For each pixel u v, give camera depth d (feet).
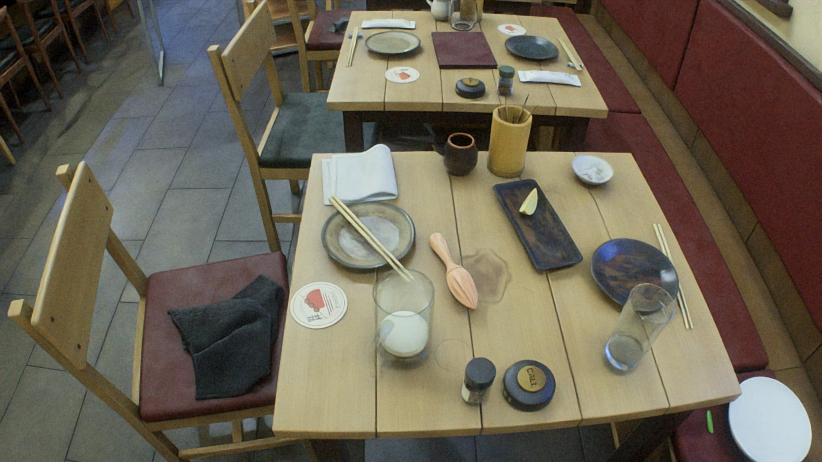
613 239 2.846
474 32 4.880
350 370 2.317
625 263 2.766
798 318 3.441
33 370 4.539
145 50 10.053
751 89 3.849
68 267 2.494
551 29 5.134
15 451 3.878
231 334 3.206
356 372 2.311
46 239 5.947
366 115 4.213
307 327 2.477
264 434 4.321
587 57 6.574
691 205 4.463
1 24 8.039
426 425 2.130
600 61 6.512
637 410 2.160
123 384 4.558
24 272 5.514
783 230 3.503
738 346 3.345
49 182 6.817
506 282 2.702
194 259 5.791
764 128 3.712
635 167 3.450
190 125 7.813
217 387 3.082
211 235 6.076
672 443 2.963
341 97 4.009
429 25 5.077
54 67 9.852
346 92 4.066
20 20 8.565
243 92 4.346
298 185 6.626
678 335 2.450
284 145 4.947
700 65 4.695
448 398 2.225
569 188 3.263
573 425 2.188
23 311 2.080
